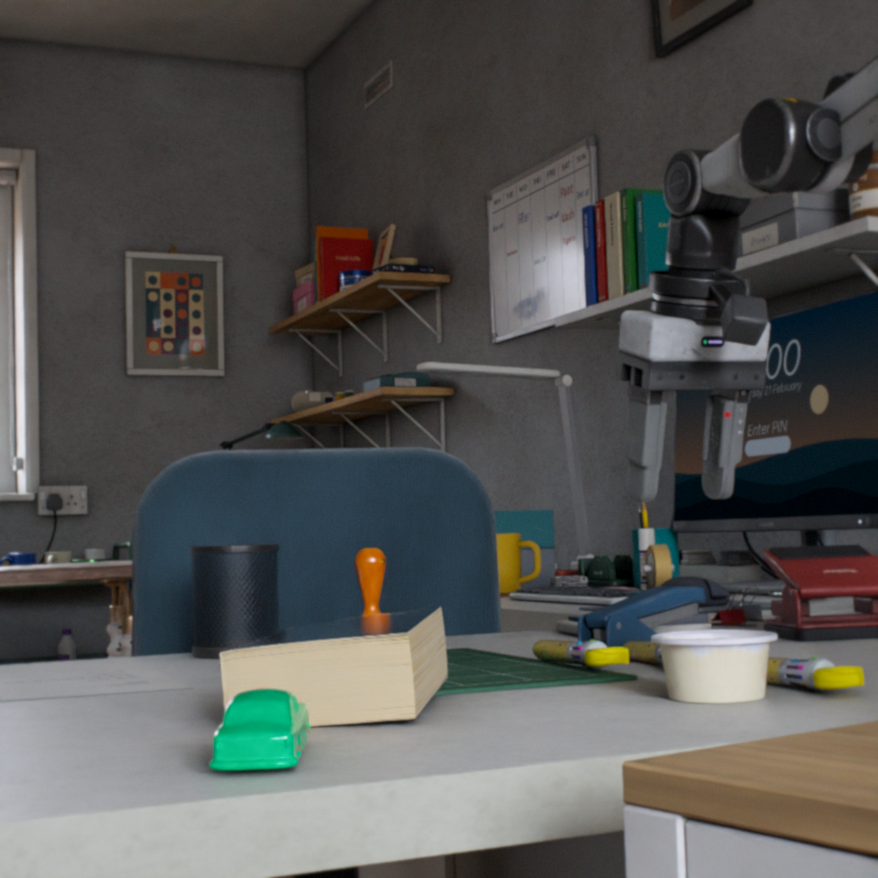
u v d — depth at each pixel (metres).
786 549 1.319
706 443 1.035
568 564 3.145
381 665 0.774
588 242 2.714
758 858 0.476
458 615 1.531
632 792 0.525
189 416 4.619
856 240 1.979
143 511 1.459
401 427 4.056
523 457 3.347
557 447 3.191
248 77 4.789
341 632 0.815
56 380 4.457
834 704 0.803
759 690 0.832
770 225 2.161
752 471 2.132
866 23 2.240
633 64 2.886
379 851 0.599
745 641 0.818
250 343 4.721
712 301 0.966
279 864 0.581
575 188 3.092
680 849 0.505
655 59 2.810
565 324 2.700
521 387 3.355
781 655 1.107
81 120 4.551
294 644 0.780
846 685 0.828
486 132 3.529
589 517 3.058
